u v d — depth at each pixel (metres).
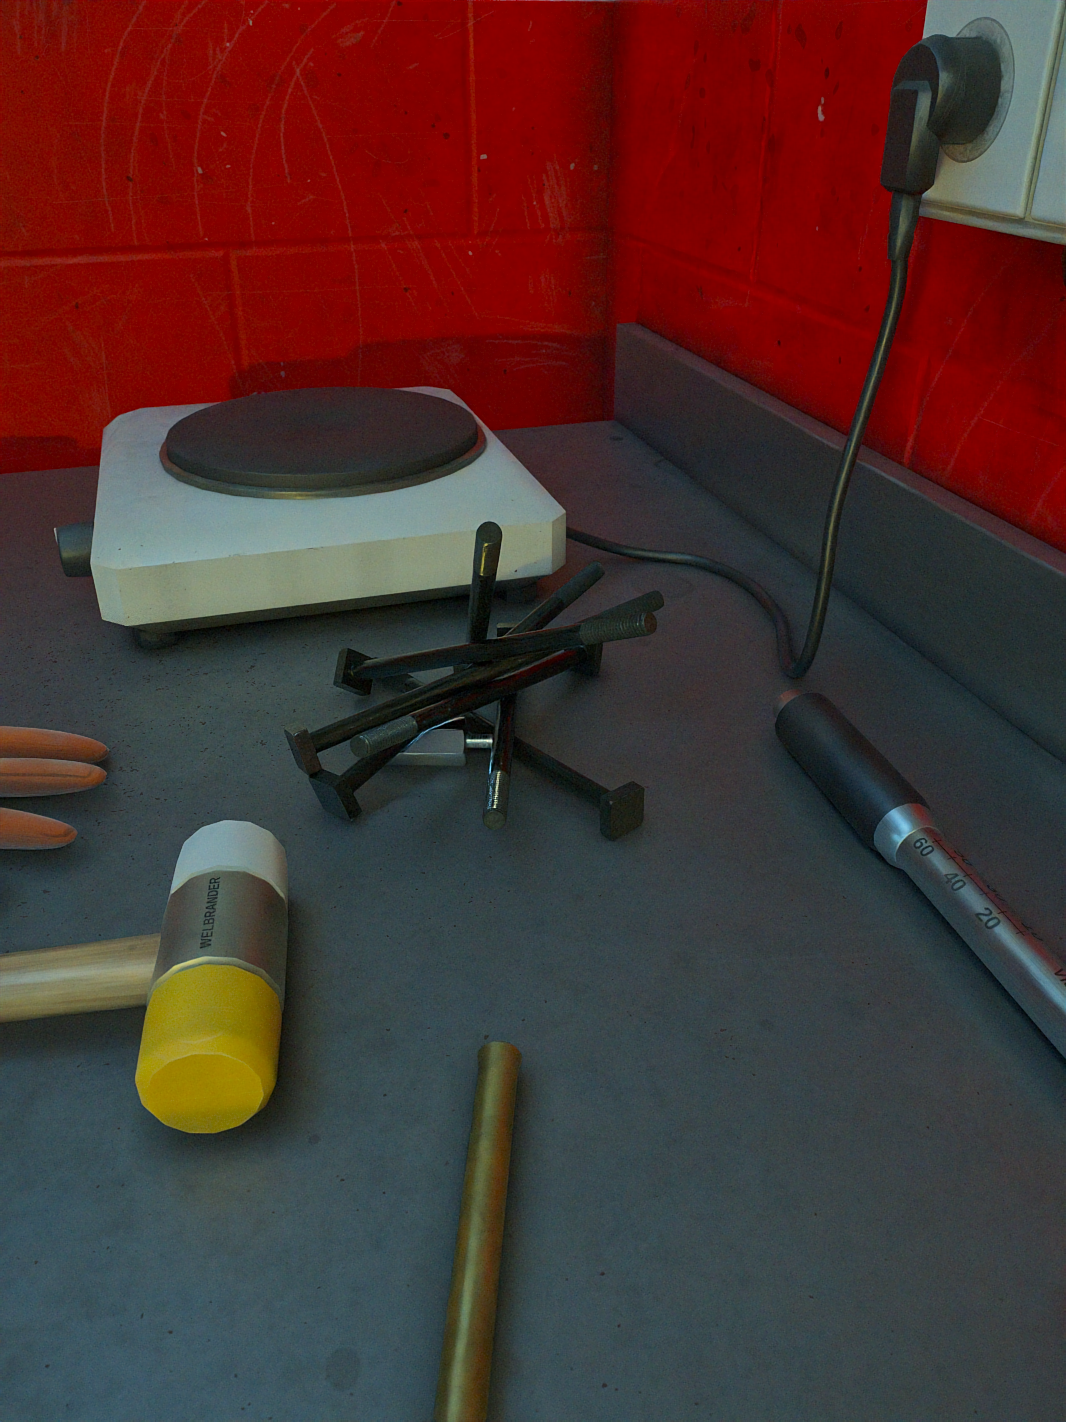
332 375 0.977
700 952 0.399
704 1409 0.265
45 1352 0.277
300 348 0.959
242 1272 0.295
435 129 0.909
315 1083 0.349
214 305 0.924
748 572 0.692
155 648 0.604
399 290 0.960
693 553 0.719
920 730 0.530
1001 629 0.531
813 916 0.416
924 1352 0.276
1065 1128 0.334
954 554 0.556
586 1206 0.312
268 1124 0.336
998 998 0.380
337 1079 0.350
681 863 0.443
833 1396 0.267
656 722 0.537
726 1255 0.299
